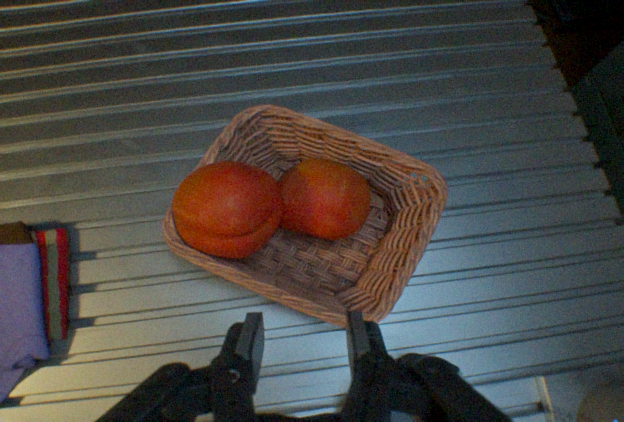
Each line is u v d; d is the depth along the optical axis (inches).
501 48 20.25
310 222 13.85
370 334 7.42
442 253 16.79
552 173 18.39
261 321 7.92
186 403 6.17
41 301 15.22
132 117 18.52
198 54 19.96
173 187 18.05
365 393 5.38
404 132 18.93
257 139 16.08
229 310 16.05
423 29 20.23
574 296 16.77
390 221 16.21
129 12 20.29
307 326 16.35
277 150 16.60
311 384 15.29
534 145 18.79
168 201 17.36
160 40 19.78
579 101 44.15
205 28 20.15
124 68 19.29
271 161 17.17
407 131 18.95
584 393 14.75
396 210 16.04
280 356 15.57
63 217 17.12
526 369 15.92
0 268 15.33
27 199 17.47
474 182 18.23
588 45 61.05
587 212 17.36
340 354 15.61
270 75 19.23
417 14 20.36
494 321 16.01
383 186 16.17
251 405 5.21
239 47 19.86
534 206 17.42
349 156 15.80
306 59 19.50
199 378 6.34
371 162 15.53
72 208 17.24
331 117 18.60
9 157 17.91
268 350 15.63
